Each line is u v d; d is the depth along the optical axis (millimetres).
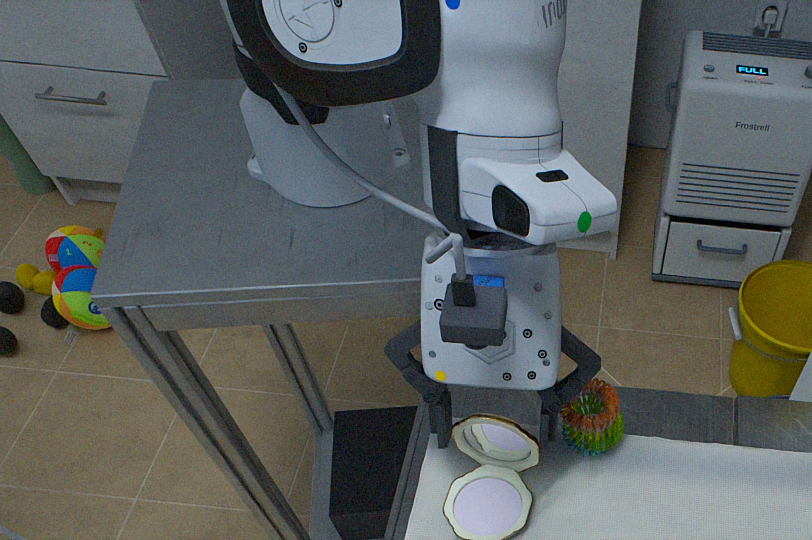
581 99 1569
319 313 753
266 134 731
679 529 594
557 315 477
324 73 358
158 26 1559
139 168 793
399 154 819
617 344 1816
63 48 1575
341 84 365
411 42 352
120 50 1567
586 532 590
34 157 1829
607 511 601
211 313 735
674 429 648
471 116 384
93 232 1769
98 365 1706
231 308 733
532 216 384
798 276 1656
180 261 725
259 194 781
